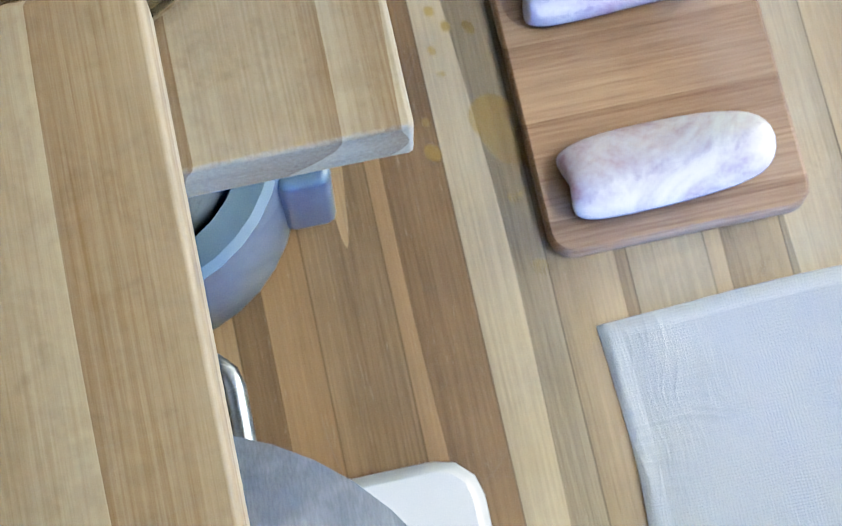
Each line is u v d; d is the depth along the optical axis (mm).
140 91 372
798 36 970
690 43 956
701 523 903
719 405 919
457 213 944
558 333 929
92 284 361
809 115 959
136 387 356
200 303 362
